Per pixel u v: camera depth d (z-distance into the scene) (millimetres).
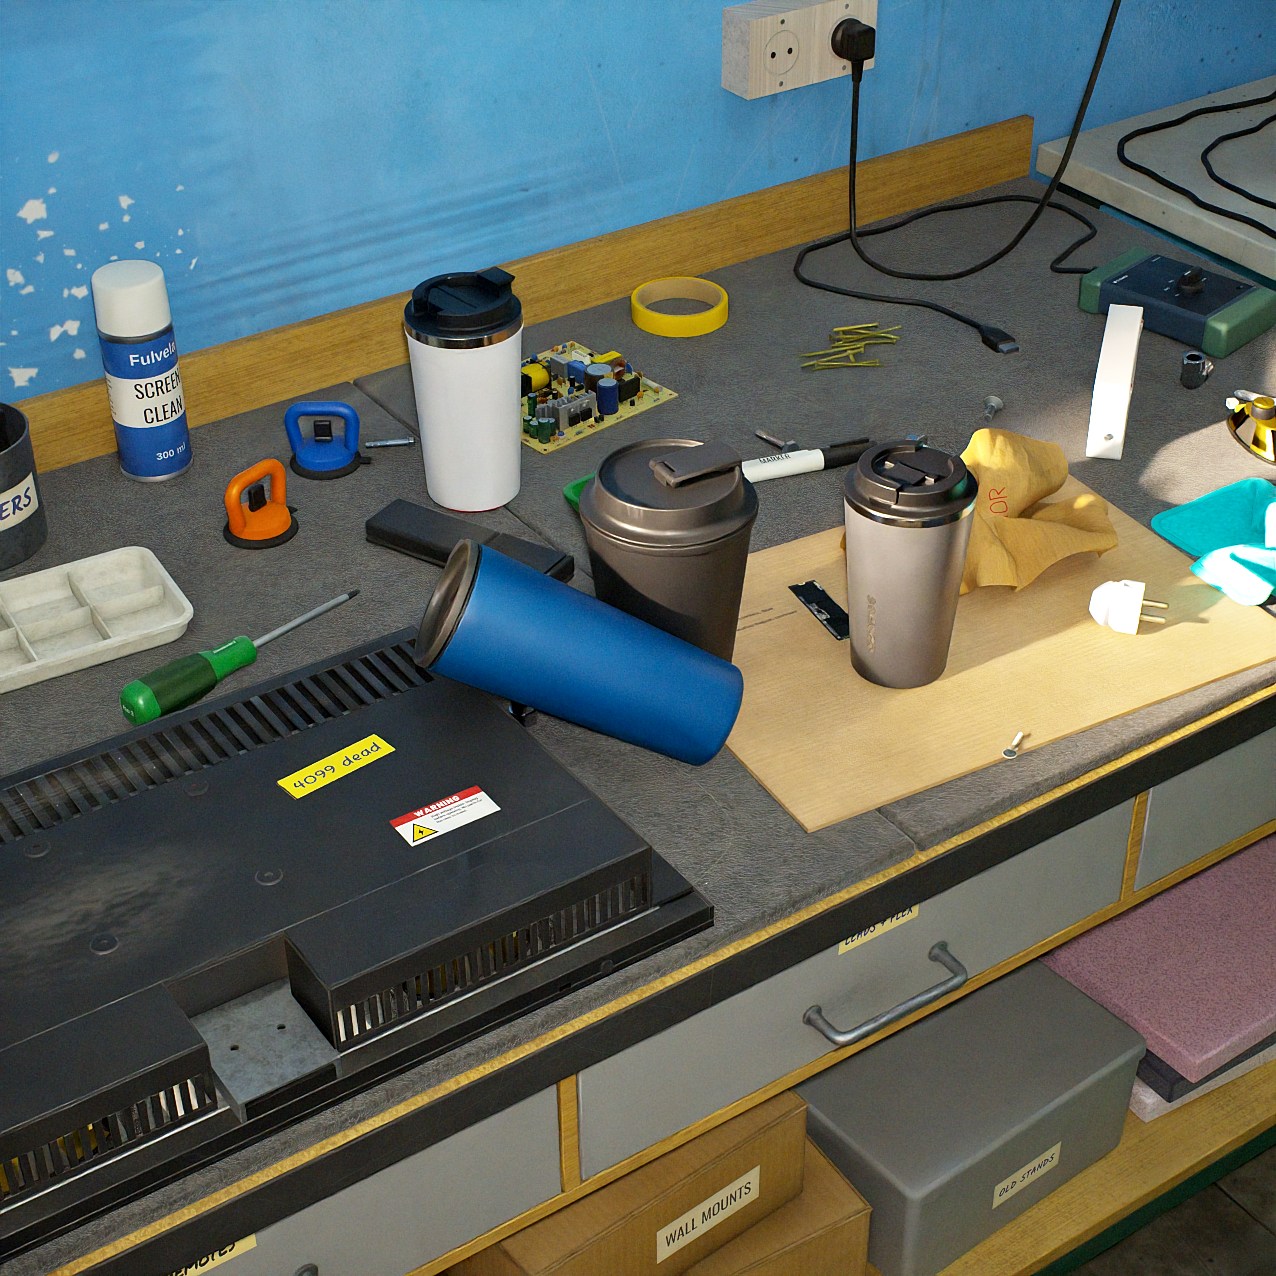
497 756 1322
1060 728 1444
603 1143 1380
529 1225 1524
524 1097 1234
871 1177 1742
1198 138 2264
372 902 1211
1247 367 1880
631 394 1829
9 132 1629
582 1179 1388
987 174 2214
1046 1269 1827
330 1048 1165
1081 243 2088
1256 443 1751
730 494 1385
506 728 1345
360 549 1645
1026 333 1937
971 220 2144
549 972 1234
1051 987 1891
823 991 1441
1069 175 2229
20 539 1623
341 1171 1173
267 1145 1152
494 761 1318
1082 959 1987
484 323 1594
